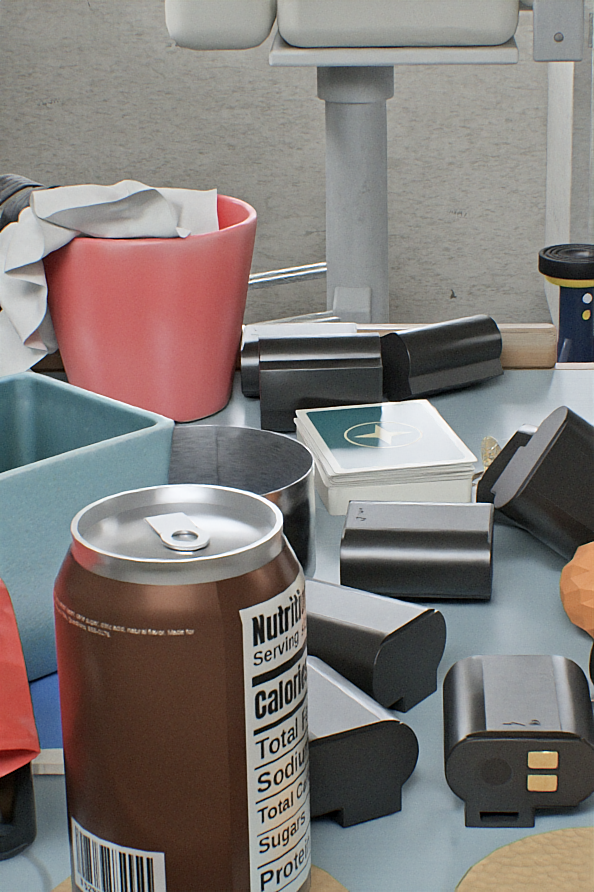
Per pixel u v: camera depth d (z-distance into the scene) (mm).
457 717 656
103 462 714
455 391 1061
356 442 932
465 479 908
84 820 556
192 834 543
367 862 633
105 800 547
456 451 919
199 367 1008
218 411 1038
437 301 3716
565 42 2492
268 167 3649
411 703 727
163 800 540
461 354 1038
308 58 2527
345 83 2697
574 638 781
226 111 3620
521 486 800
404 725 650
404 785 677
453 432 943
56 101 3626
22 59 3604
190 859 546
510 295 3707
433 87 3591
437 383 1033
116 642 529
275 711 544
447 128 3614
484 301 3712
